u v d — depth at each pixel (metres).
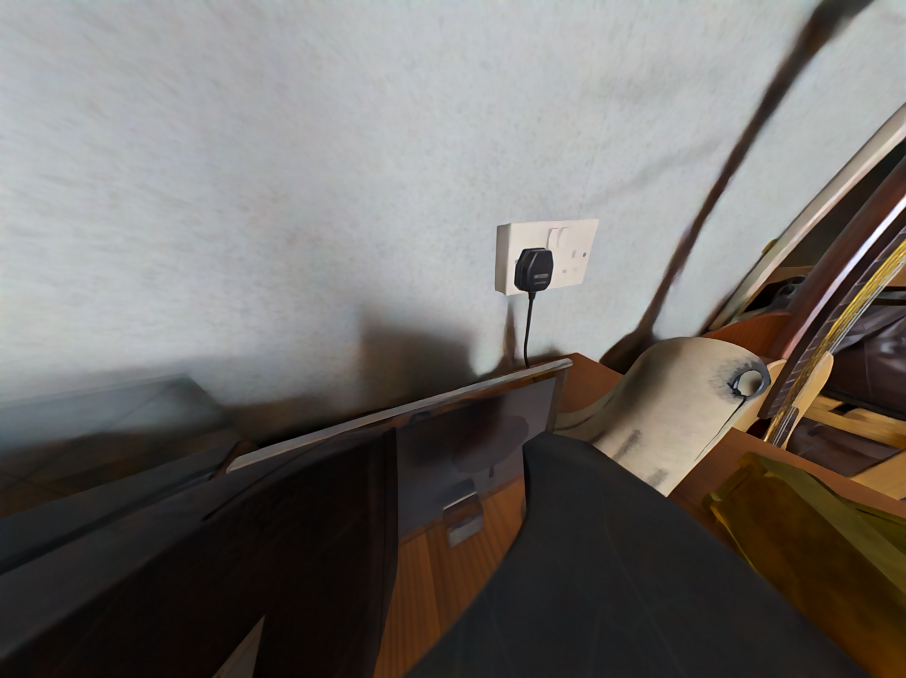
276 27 0.161
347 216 0.204
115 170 0.161
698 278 0.532
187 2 0.151
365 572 0.066
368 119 0.187
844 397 0.510
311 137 0.179
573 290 0.377
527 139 0.243
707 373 0.115
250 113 0.166
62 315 0.178
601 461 0.052
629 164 0.313
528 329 0.303
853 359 0.503
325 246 0.206
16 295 0.171
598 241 0.351
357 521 0.062
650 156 0.323
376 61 0.179
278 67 0.165
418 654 0.130
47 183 0.158
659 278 0.470
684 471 0.144
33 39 0.145
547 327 0.391
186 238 0.177
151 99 0.156
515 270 0.265
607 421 0.166
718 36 0.293
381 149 0.196
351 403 0.288
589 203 0.312
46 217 0.162
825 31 0.354
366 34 0.174
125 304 0.183
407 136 0.200
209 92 0.160
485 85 0.211
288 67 0.166
